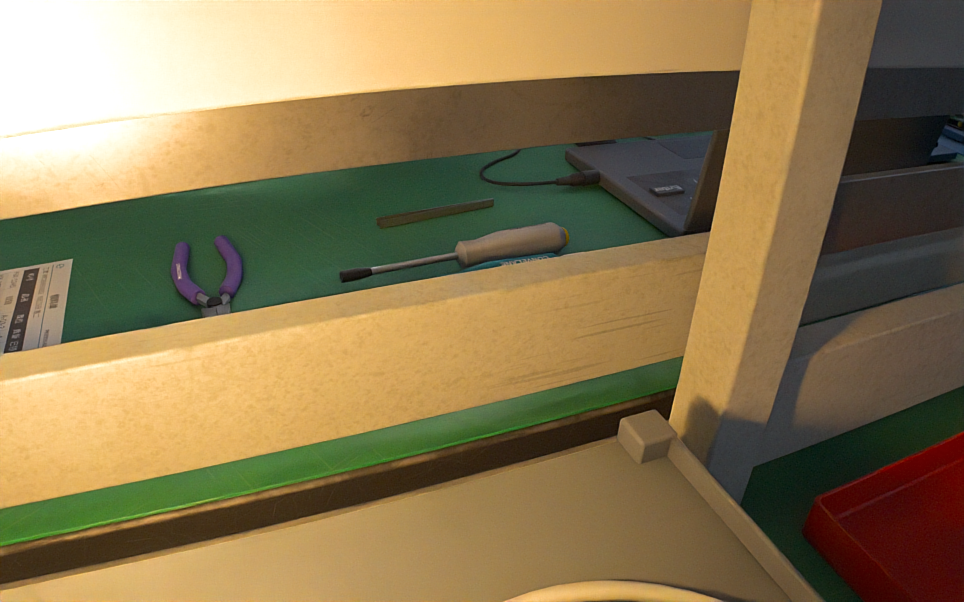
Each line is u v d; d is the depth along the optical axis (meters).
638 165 0.810
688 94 0.422
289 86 0.309
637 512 0.299
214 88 0.296
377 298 0.397
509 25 0.332
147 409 0.360
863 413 0.459
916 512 0.423
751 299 0.338
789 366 0.395
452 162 0.845
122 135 0.314
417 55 0.323
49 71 0.266
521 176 0.815
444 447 0.448
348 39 0.308
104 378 0.342
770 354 0.363
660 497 0.306
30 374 0.327
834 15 0.271
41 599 0.246
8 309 0.553
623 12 0.351
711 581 0.268
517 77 0.348
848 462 0.467
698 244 0.466
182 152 0.329
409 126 0.367
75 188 0.317
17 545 0.362
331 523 0.288
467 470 0.460
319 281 0.607
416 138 0.372
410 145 0.373
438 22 0.319
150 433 0.367
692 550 0.281
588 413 0.480
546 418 0.471
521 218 0.722
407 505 0.299
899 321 0.432
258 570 0.266
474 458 0.457
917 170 0.349
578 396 0.491
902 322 0.431
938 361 0.469
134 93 0.284
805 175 0.309
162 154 0.326
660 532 0.289
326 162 0.360
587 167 0.810
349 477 0.426
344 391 0.402
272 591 0.259
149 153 0.323
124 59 0.276
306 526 0.286
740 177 0.329
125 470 0.372
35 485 0.355
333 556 0.274
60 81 0.270
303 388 0.391
